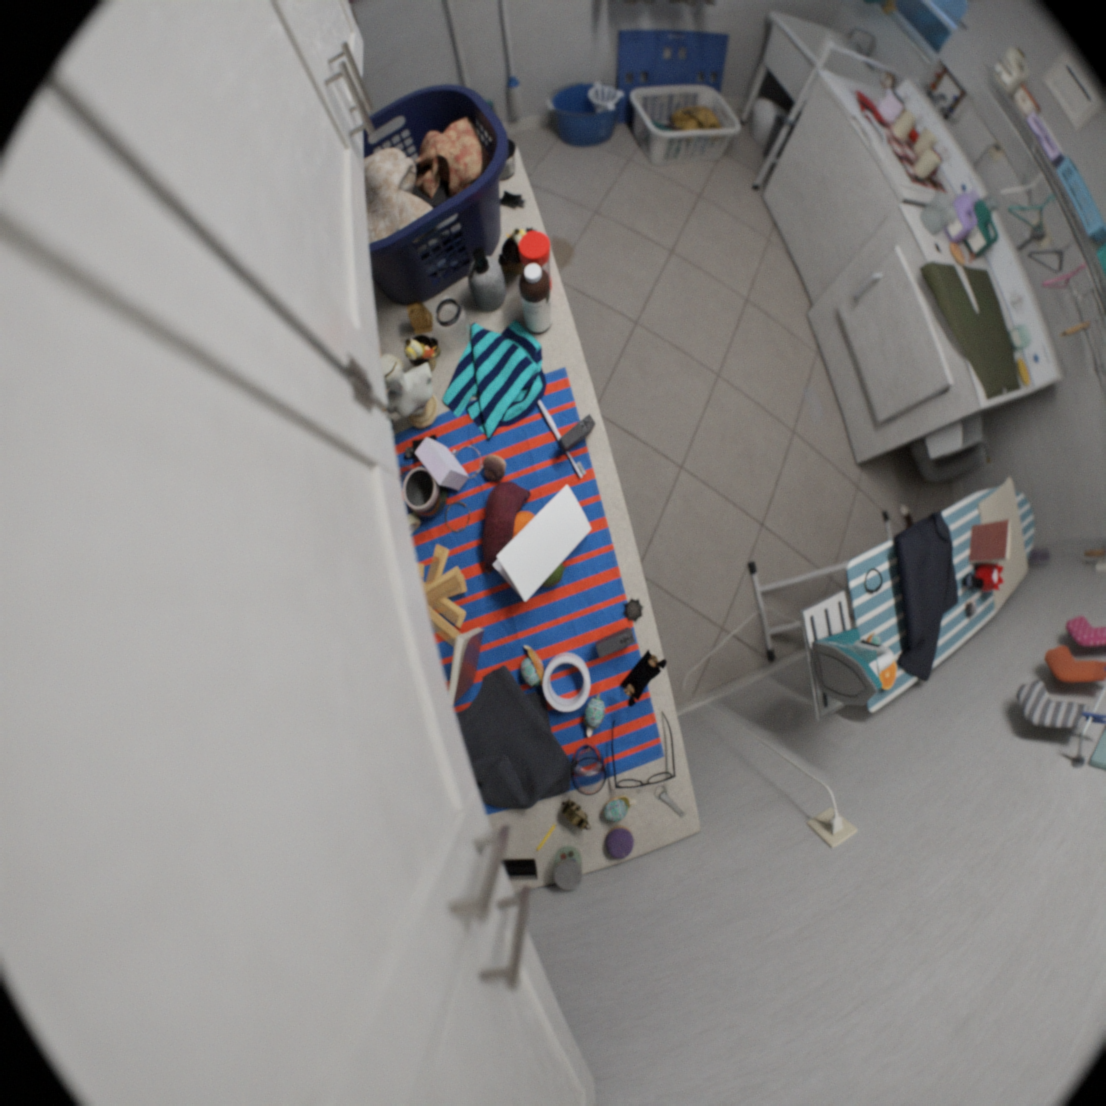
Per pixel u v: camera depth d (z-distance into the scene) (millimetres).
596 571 936
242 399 169
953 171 919
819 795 834
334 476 270
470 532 939
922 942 342
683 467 1862
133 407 92
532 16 1199
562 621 933
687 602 1844
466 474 923
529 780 895
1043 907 200
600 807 921
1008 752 516
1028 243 764
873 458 1867
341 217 337
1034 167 495
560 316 955
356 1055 102
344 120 336
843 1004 342
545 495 941
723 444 1865
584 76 1638
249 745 133
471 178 787
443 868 259
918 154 983
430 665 361
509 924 340
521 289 801
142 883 58
